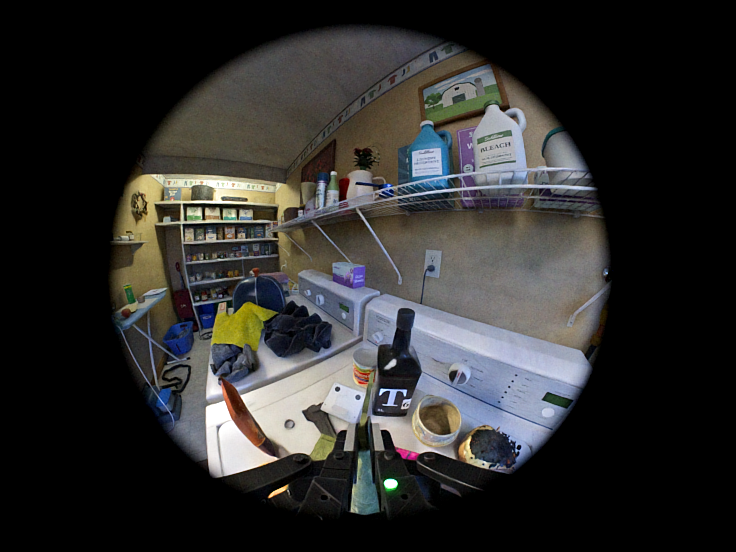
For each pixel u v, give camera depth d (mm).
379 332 505
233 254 1937
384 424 251
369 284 890
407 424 247
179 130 599
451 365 326
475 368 279
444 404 239
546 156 156
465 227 480
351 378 388
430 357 372
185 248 1455
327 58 423
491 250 424
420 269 642
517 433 163
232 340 430
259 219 2350
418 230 624
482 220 431
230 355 373
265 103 683
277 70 447
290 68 453
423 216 597
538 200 242
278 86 565
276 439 195
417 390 340
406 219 659
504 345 261
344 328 678
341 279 743
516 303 373
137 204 664
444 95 381
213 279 1783
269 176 1723
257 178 1624
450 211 510
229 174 1371
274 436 200
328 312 766
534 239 315
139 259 794
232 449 148
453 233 517
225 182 1808
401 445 202
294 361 448
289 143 1256
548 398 147
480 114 324
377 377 253
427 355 379
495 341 280
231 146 1080
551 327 284
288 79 528
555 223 259
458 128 403
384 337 495
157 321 992
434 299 607
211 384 282
